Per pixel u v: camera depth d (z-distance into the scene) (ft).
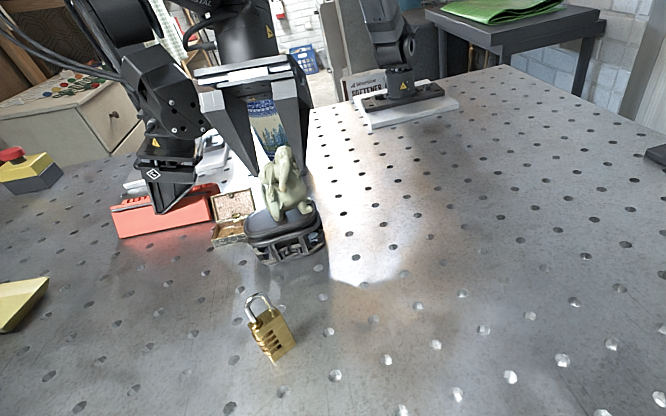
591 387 0.961
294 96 1.157
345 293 1.350
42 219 2.167
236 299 1.411
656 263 1.241
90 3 1.283
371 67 8.537
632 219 1.421
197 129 1.476
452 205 1.681
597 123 2.055
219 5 1.132
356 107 2.830
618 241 1.343
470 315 1.192
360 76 8.339
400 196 1.787
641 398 0.925
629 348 1.027
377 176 1.968
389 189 1.850
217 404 1.085
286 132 1.251
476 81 2.877
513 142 2.033
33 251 1.906
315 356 1.161
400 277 1.370
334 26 8.768
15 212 2.288
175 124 1.413
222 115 1.184
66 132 5.537
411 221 1.621
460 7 4.863
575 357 1.029
